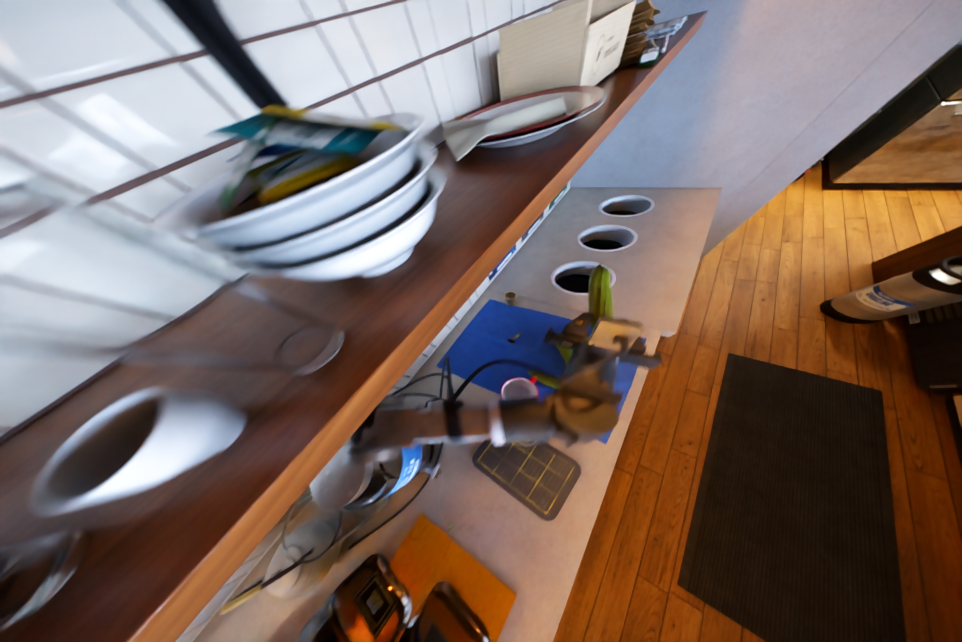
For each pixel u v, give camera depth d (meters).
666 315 0.660
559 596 0.399
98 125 0.164
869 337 1.176
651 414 1.190
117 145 0.174
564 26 0.307
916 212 1.527
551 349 0.677
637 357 0.270
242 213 0.177
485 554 0.451
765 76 0.652
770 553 0.847
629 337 0.220
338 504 0.349
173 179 0.201
